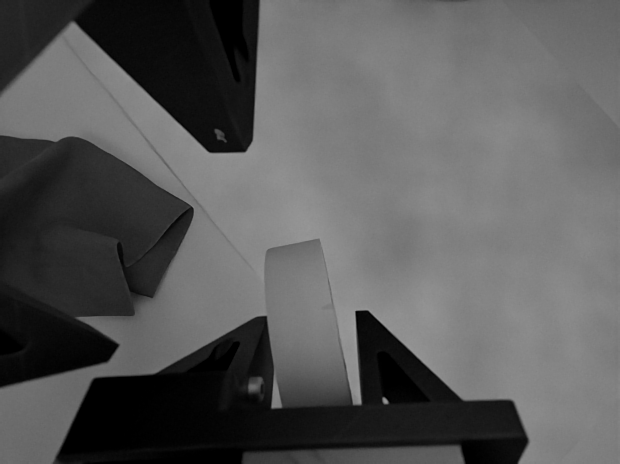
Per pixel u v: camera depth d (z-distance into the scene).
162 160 0.334
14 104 0.330
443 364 0.327
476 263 0.344
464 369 0.328
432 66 0.371
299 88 0.355
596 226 0.360
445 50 0.375
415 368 0.114
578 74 0.386
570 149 0.370
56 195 0.318
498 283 0.343
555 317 0.342
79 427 0.083
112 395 0.087
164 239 0.321
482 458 0.079
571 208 0.361
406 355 0.118
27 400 0.296
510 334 0.336
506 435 0.074
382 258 0.337
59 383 0.300
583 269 0.352
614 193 0.367
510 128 0.368
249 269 0.326
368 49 0.368
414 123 0.360
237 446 0.077
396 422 0.078
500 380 0.329
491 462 0.080
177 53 0.084
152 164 0.333
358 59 0.365
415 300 0.333
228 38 0.091
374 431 0.077
